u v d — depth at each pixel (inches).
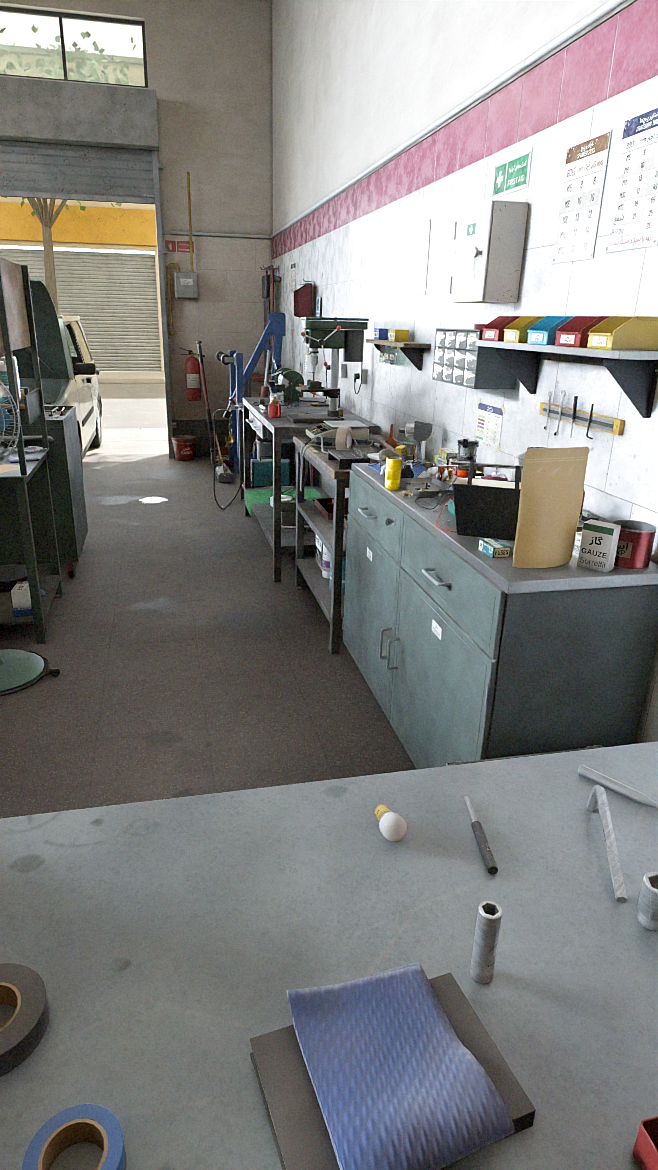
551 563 66.73
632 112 68.88
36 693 112.02
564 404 83.44
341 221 176.30
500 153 95.07
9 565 146.54
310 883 23.57
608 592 65.69
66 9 241.44
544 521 65.17
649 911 21.87
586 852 25.23
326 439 133.98
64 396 215.02
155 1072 17.58
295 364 246.63
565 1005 19.54
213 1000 19.46
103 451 310.65
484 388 93.88
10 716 105.49
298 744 100.15
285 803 27.43
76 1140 15.99
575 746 71.67
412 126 127.04
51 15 243.51
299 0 210.05
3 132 239.96
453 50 108.58
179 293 274.15
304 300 207.87
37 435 145.79
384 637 99.22
